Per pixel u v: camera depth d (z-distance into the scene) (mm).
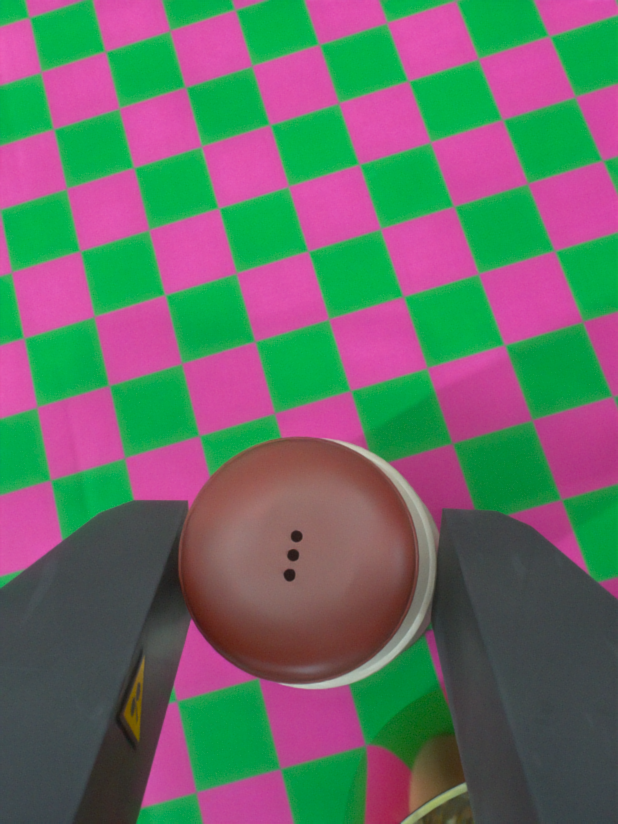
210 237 243
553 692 89
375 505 109
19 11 273
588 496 211
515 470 215
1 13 273
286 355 231
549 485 213
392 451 220
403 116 245
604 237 228
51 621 99
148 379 234
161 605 110
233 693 209
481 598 106
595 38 244
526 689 89
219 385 231
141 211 248
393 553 107
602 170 233
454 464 217
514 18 249
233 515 110
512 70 245
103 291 243
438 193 238
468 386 222
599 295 224
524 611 104
